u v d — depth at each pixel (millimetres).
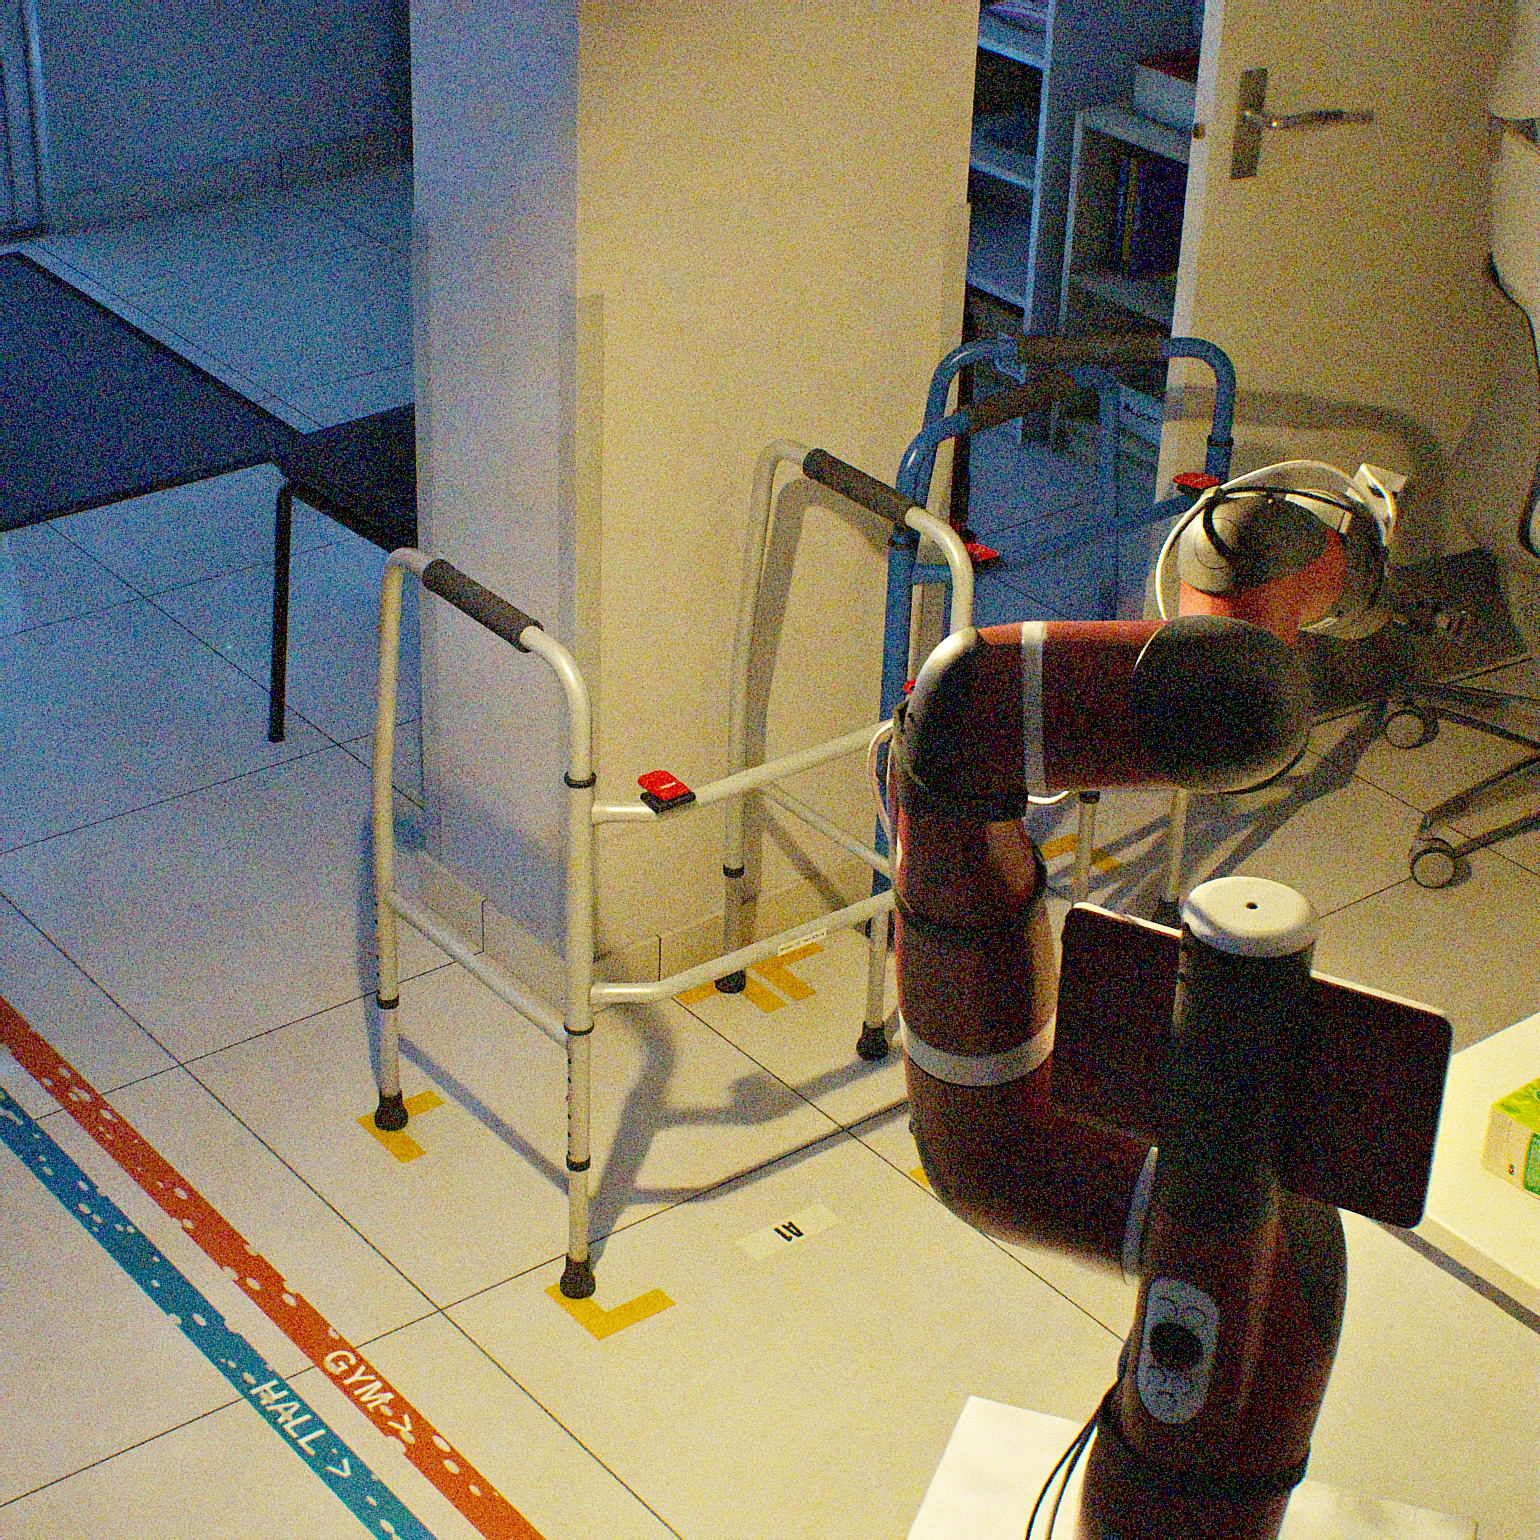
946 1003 2056
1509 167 4145
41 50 6447
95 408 5839
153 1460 3412
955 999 2050
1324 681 4890
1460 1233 2503
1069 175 5624
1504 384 4292
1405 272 4594
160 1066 4045
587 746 3321
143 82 6621
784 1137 3955
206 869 4463
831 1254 3755
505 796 4152
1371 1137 1981
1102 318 5745
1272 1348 2074
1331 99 4367
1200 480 3980
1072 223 5598
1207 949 1915
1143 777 1906
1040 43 5581
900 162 3909
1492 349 4314
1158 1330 2047
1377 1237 2601
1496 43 4490
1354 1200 2010
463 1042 4113
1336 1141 1995
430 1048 4099
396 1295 3665
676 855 4167
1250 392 4532
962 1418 2431
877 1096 4037
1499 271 4254
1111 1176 2111
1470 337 4729
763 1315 3654
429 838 4349
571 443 3775
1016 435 5836
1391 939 4400
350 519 4452
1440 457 4810
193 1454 3422
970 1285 3713
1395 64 4403
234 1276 3685
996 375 5928
